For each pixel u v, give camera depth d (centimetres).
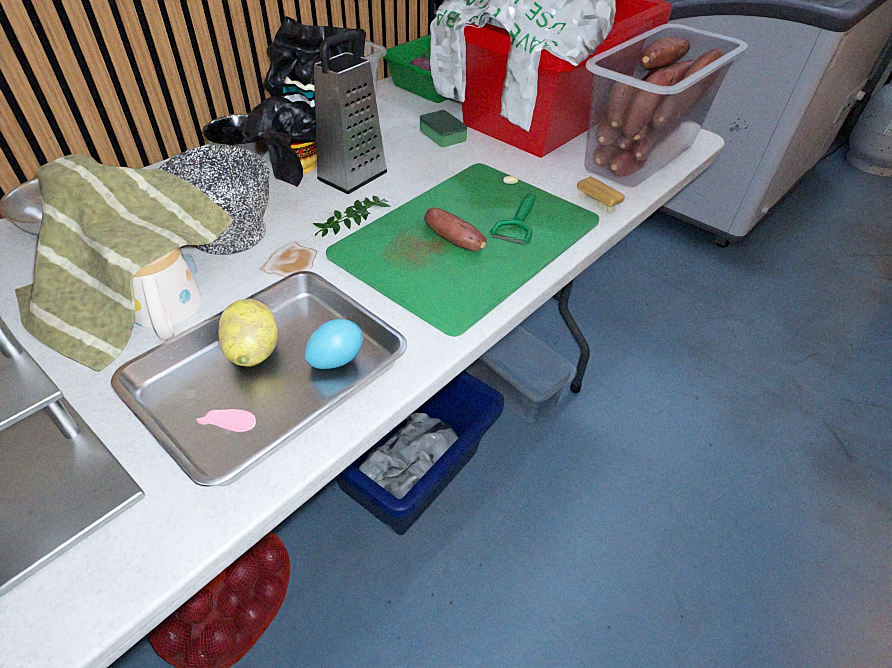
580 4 101.2
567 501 145.5
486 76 115.2
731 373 178.0
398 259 91.0
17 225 91.0
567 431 160.7
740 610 128.4
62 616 53.8
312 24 130.6
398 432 157.1
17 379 54.0
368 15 140.6
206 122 123.2
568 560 134.9
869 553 138.8
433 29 111.5
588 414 165.1
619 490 148.2
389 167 113.4
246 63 123.5
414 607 126.5
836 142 289.1
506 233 96.8
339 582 129.8
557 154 119.2
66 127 104.4
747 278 211.2
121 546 58.5
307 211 101.8
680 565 135.0
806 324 194.6
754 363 181.3
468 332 81.6
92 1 98.3
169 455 66.1
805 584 133.0
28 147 101.6
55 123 103.9
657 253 220.4
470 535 138.4
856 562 137.1
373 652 120.0
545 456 154.7
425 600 127.6
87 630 53.1
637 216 104.7
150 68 109.9
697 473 152.5
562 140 120.5
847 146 286.3
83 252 80.1
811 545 139.6
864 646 124.2
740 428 163.3
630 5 122.7
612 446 157.6
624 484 149.5
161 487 63.2
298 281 84.4
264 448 63.0
